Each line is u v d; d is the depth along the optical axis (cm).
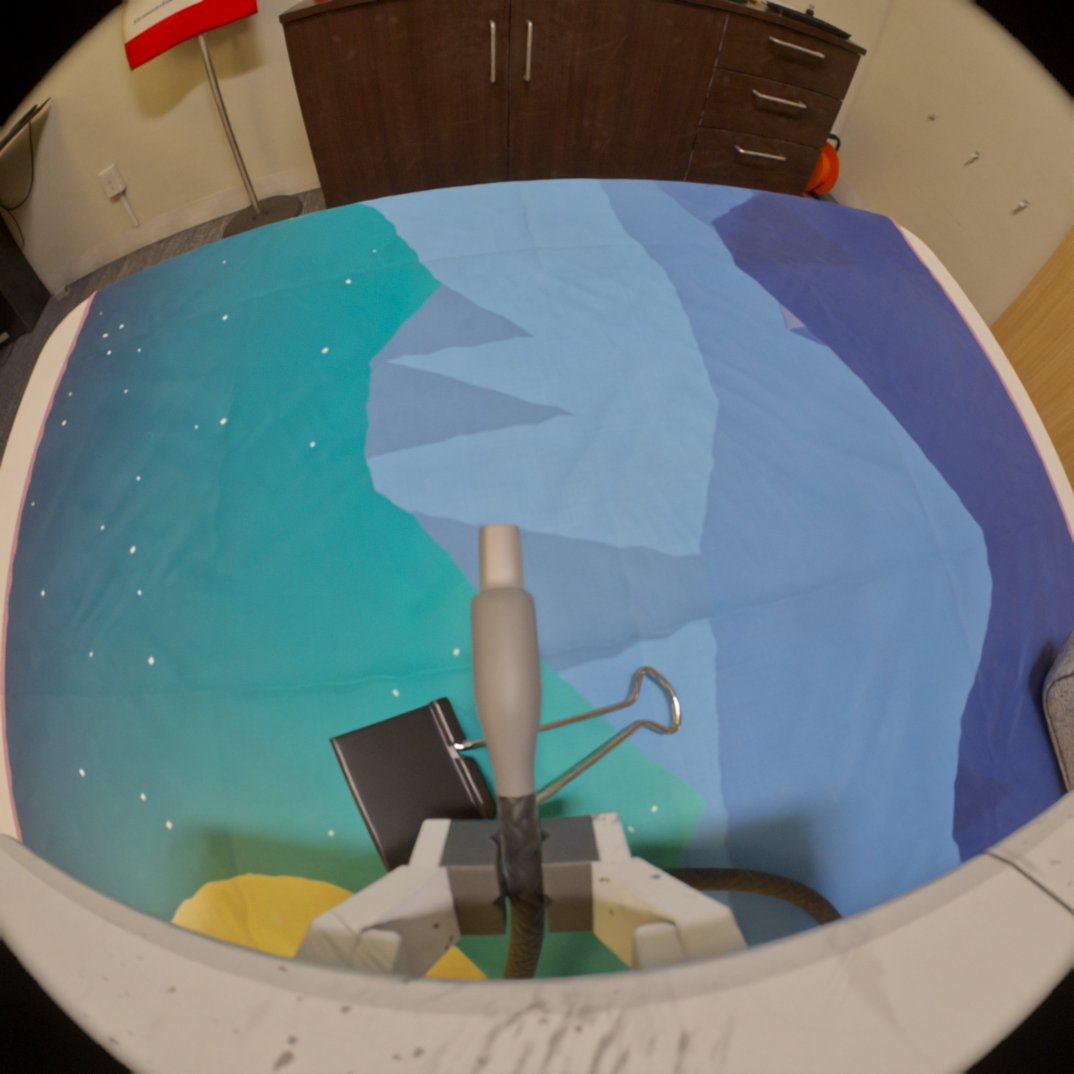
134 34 42.2
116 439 16.1
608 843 7.5
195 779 12.0
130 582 14.1
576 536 15.6
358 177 106.1
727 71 88.1
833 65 80.9
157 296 19.3
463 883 7.0
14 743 10.9
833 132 136.8
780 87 91.3
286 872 11.3
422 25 69.7
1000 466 18.3
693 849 12.3
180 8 44.8
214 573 14.5
